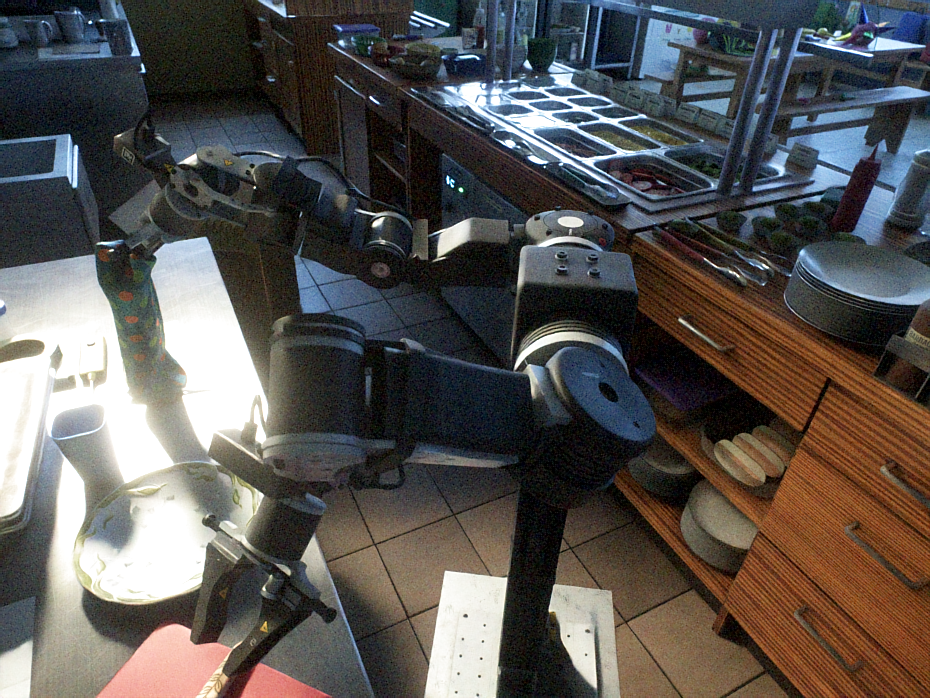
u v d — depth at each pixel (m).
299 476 0.425
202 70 5.497
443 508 1.913
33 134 2.855
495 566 1.752
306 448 0.340
